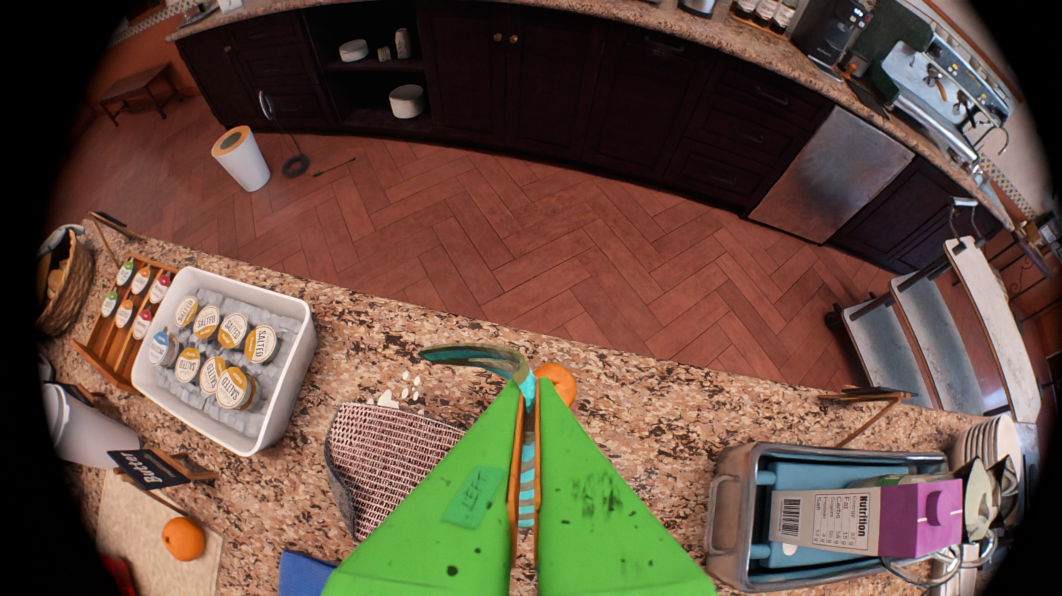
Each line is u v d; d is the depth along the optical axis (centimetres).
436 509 5.6
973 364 163.7
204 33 105.9
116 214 144.2
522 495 18.9
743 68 109.4
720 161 153.4
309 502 31.3
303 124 170.7
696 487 36.8
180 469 24.9
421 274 148.2
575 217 170.5
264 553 27.4
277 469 32.1
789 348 151.1
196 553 23.1
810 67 106.8
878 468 35.5
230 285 35.4
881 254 170.0
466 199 169.1
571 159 183.2
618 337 144.7
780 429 40.7
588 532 5.2
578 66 126.5
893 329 145.2
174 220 147.2
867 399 38.3
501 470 6.9
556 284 152.7
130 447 26.3
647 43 111.4
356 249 150.5
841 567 28.3
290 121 168.6
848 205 149.5
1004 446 30.1
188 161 169.8
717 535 32.4
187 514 26.3
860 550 19.1
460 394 39.1
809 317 160.7
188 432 31.4
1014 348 71.2
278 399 30.7
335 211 159.1
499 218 165.6
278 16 106.8
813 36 105.6
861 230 160.6
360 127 173.5
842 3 84.8
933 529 14.6
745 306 158.7
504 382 40.3
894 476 27.6
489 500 5.9
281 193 161.7
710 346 147.2
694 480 37.1
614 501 6.0
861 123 109.3
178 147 176.4
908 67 97.8
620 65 122.6
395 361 39.9
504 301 146.6
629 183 185.9
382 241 153.7
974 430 34.6
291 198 160.6
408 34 135.8
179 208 151.4
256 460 32.1
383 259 149.6
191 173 164.8
